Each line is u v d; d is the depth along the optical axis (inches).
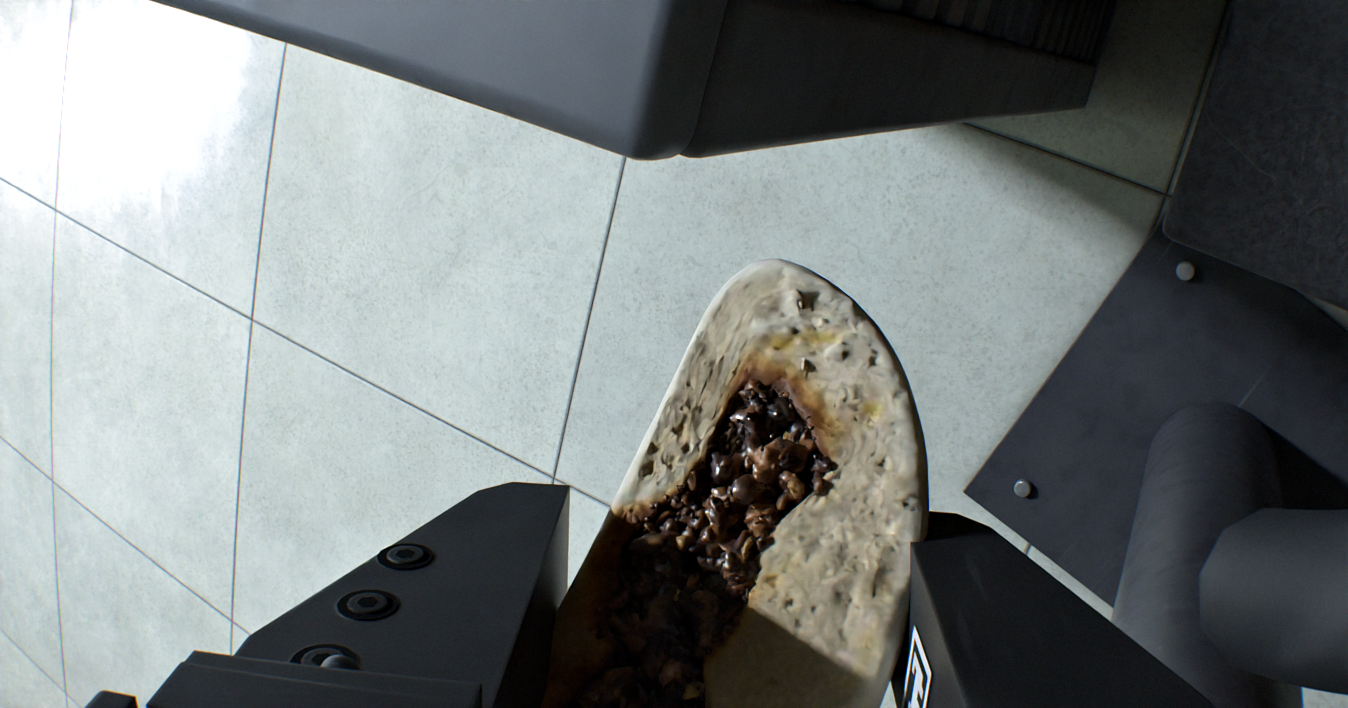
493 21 9.91
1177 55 38.99
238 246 65.08
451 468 60.62
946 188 44.53
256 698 4.20
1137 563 29.49
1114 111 40.64
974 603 5.95
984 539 6.79
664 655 6.66
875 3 13.82
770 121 11.59
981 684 5.14
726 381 7.46
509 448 58.32
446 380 59.33
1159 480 34.97
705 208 49.85
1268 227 9.98
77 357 76.79
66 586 85.88
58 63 70.88
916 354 46.75
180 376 70.75
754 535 6.90
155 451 74.18
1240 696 20.48
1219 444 35.70
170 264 68.75
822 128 13.17
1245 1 9.60
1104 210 41.70
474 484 60.08
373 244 59.69
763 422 7.37
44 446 82.32
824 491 6.98
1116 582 44.18
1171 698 5.03
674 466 7.21
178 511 74.42
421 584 5.81
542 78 9.80
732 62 10.18
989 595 6.05
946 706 5.33
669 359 52.50
